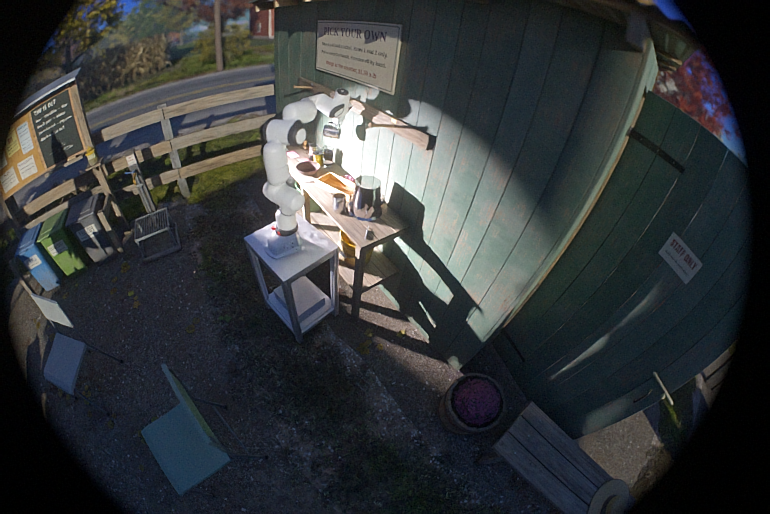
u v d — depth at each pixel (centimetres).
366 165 182.8
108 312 170.9
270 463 122.9
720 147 42.0
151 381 142.2
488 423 129.6
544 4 61.5
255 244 153.3
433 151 131.7
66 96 123.0
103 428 100.3
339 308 215.7
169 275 214.5
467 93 103.4
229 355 172.5
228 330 186.6
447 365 186.2
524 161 95.2
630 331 91.8
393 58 125.2
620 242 96.8
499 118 96.6
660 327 76.1
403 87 130.4
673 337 68.7
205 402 120.9
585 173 76.8
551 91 75.6
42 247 147.2
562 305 133.3
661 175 72.4
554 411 137.0
